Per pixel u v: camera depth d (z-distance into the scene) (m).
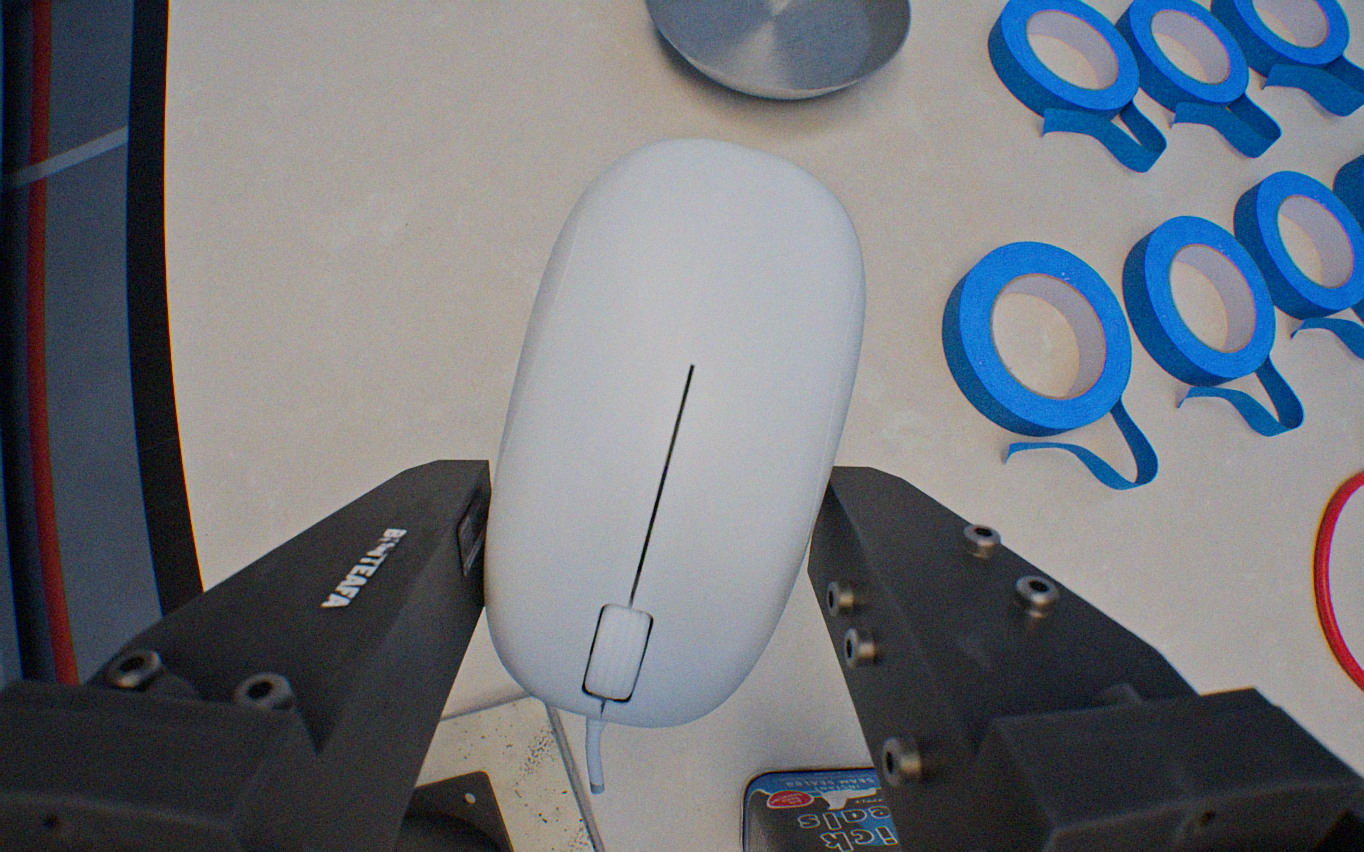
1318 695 0.273
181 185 0.316
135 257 0.309
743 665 0.108
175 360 0.293
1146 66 0.342
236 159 0.320
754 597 0.102
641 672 0.104
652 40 0.345
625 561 0.098
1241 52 0.346
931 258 0.319
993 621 0.078
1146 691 0.064
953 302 0.300
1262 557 0.289
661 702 0.108
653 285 0.096
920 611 0.080
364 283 0.305
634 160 0.103
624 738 0.263
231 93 0.331
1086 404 0.282
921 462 0.295
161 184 0.319
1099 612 0.079
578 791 0.249
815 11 0.339
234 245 0.308
